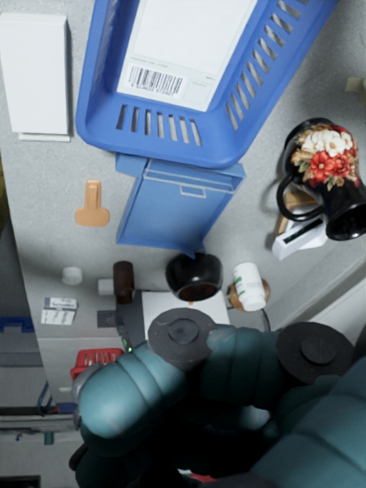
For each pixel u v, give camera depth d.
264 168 0.490
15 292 2.457
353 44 0.344
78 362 0.974
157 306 0.716
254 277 0.687
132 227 0.539
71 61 0.323
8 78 0.301
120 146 0.331
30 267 0.609
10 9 0.270
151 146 0.343
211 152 0.371
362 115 0.430
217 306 0.746
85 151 0.419
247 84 0.374
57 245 0.567
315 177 0.394
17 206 0.478
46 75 0.306
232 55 0.341
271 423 0.070
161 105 0.376
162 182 0.467
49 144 0.401
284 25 0.321
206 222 0.557
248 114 0.339
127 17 0.295
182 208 0.519
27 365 2.867
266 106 0.316
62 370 1.165
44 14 0.279
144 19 0.297
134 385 0.057
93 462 0.071
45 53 0.289
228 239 0.628
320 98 0.401
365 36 0.337
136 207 0.502
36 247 0.563
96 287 0.705
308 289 0.790
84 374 0.060
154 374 0.059
